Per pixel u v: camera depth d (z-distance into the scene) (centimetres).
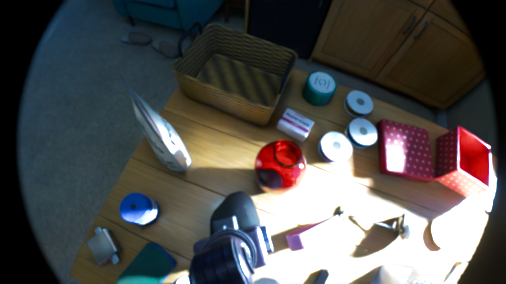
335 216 43.4
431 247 43.8
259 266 26.8
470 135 49.2
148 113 33.4
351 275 40.5
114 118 131.5
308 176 48.5
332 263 41.2
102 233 36.8
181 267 38.5
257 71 59.2
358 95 56.9
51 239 97.5
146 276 34.5
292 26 143.3
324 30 134.3
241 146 50.0
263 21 147.7
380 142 52.6
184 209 43.1
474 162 52.5
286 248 41.8
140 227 40.7
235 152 49.3
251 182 46.7
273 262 40.5
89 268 36.2
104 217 40.6
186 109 52.8
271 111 45.3
